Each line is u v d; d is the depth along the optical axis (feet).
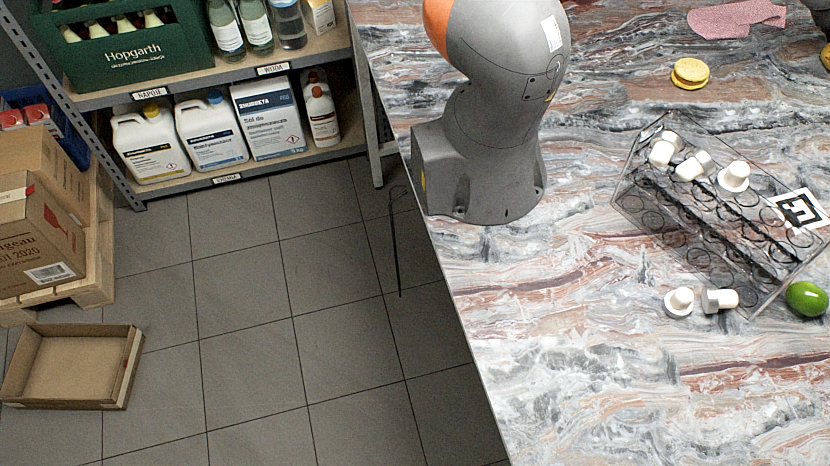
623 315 3.570
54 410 6.291
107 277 6.864
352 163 7.829
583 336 3.511
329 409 6.210
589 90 4.491
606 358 3.440
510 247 3.828
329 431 6.097
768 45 4.673
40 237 5.837
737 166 3.233
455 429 6.068
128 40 5.724
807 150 4.147
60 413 6.273
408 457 5.945
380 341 6.570
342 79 8.140
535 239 3.853
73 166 6.828
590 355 3.452
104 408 6.207
